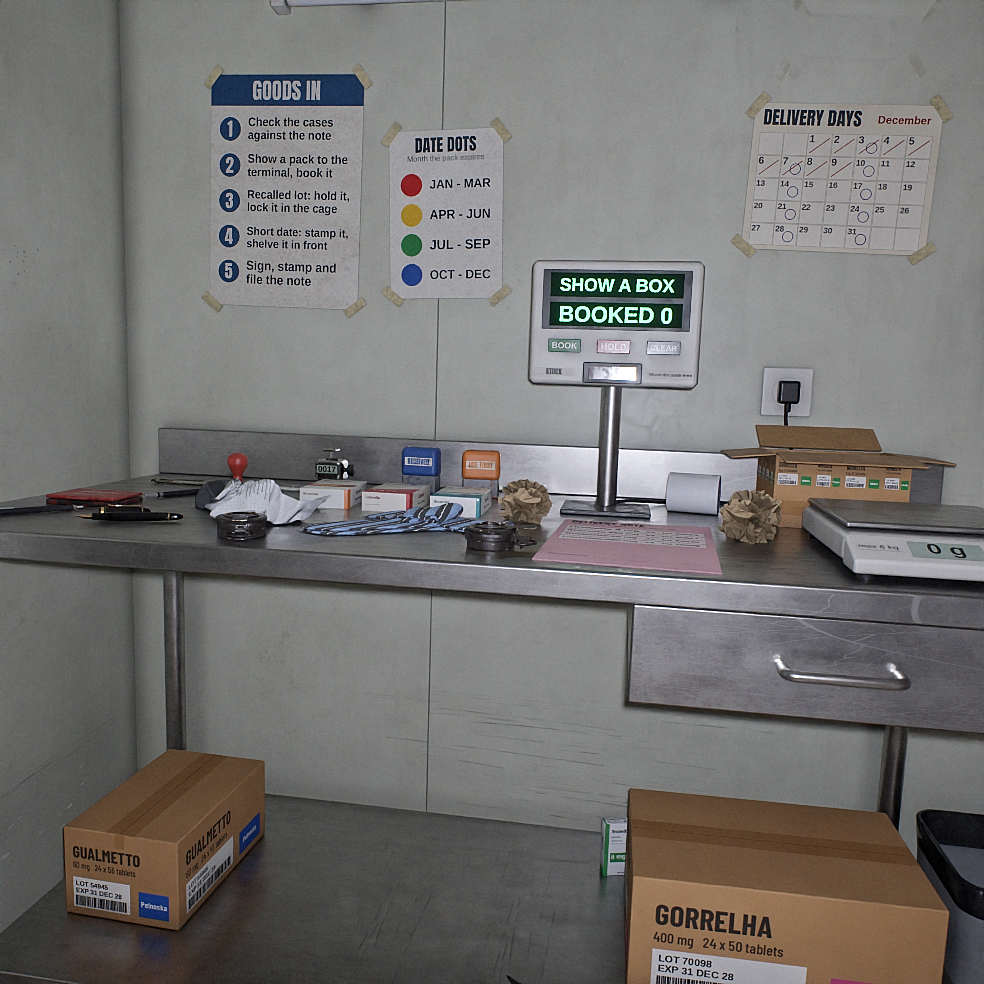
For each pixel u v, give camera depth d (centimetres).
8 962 116.7
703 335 146.3
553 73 144.9
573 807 160.9
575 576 90.1
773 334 144.4
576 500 138.8
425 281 152.8
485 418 154.3
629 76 142.9
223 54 153.7
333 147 152.5
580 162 146.0
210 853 132.3
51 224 140.9
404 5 147.5
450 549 98.8
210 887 132.9
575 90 144.6
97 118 151.3
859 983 108.6
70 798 153.9
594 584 89.9
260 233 156.6
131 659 171.0
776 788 154.1
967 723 87.2
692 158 143.0
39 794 145.4
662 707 155.6
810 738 152.0
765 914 109.3
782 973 109.9
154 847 123.3
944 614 84.5
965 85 135.0
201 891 130.2
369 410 157.6
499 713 160.9
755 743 153.7
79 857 126.1
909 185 138.0
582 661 157.0
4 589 134.5
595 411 150.9
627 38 142.2
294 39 151.3
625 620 154.7
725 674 90.6
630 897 114.4
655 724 156.3
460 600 159.4
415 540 103.6
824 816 128.6
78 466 151.2
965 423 141.2
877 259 140.3
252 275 157.9
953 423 141.5
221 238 158.0
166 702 164.9
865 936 107.7
